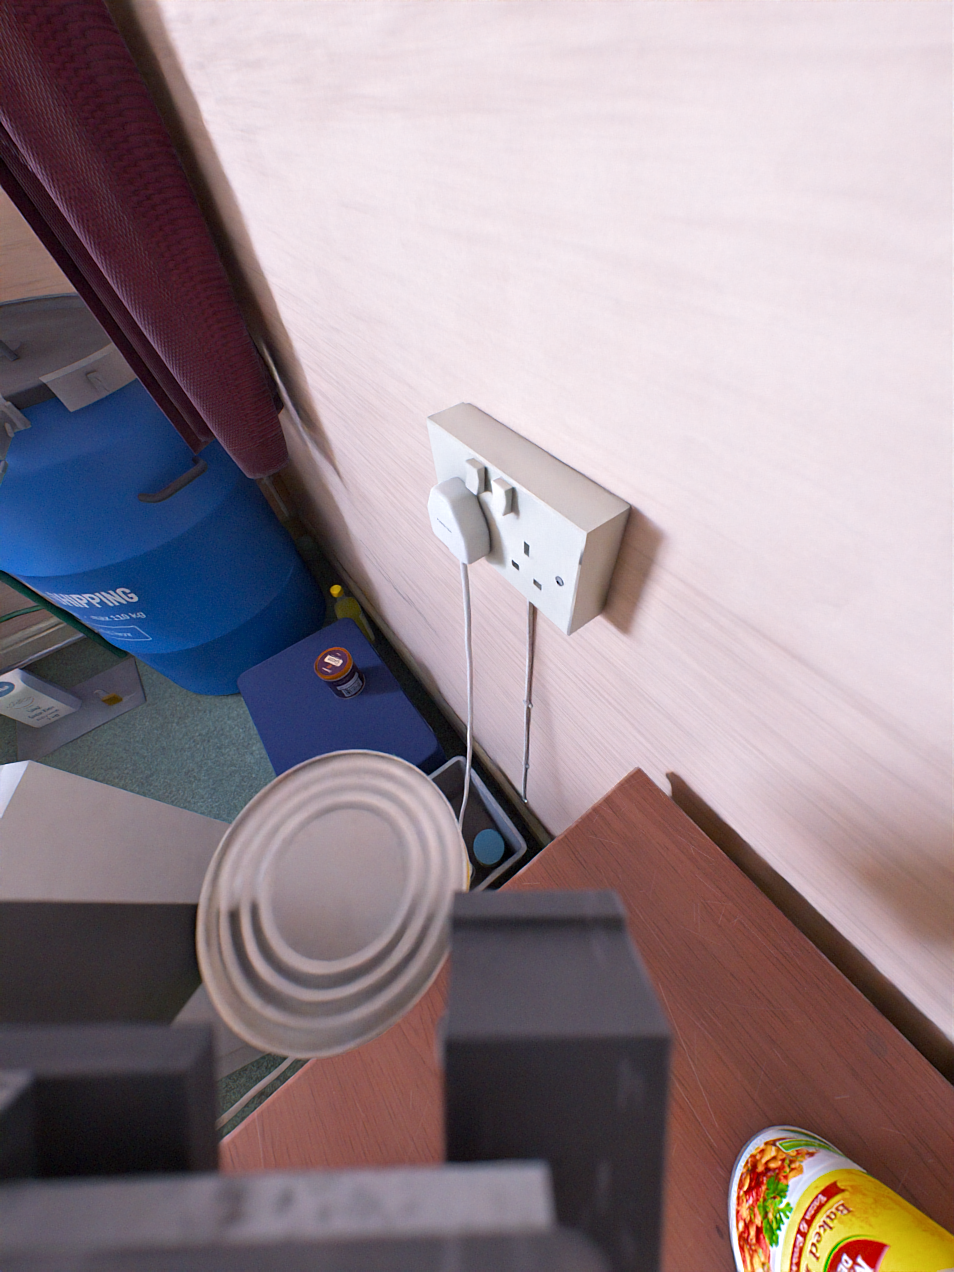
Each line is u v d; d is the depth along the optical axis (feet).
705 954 0.804
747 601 0.592
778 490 0.478
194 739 4.178
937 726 0.476
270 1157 0.688
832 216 0.336
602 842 0.925
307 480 3.512
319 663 3.335
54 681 4.682
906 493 0.389
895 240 0.317
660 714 0.940
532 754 2.159
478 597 1.532
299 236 1.145
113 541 2.750
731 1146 0.667
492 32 0.470
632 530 0.702
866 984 0.852
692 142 0.381
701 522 0.584
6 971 0.227
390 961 0.370
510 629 1.436
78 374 2.239
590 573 0.734
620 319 0.524
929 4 0.260
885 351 0.351
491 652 1.775
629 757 1.199
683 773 0.997
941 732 0.476
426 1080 0.727
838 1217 0.494
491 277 0.660
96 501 2.561
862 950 0.803
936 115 0.277
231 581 3.476
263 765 3.981
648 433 0.577
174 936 0.350
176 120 1.449
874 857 0.655
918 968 0.707
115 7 1.354
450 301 0.772
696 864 0.891
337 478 2.460
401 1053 0.749
